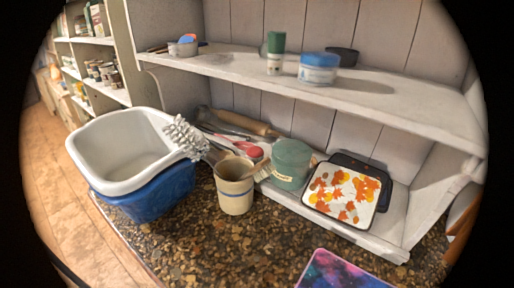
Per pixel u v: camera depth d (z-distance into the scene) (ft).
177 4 2.277
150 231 1.779
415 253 1.590
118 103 4.633
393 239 1.535
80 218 5.027
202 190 2.211
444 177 1.216
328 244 1.711
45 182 6.005
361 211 1.650
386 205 1.746
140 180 1.396
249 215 1.957
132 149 2.449
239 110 3.052
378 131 1.993
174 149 2.301
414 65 1.552
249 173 1.618
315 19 1.863
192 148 1.575
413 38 1.502
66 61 4.619
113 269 4.025
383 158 2.082
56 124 9.365
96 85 3.430
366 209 1.653
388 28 1.545
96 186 1.333
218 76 1.524
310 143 2.562
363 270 1.506
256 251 1.662
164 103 2.655
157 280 1.480
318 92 1.140
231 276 1.489
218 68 1.536
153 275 1.509
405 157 1.934
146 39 2.154
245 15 2.273
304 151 1.913
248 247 1.690
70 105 5.897
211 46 2.390
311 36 1.963
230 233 1.796
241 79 1.405
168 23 2.287
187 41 1.891
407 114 0.938
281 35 1.238
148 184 1.484
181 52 1.810
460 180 0.994
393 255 1.452
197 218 1.917
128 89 2.501
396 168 2.039
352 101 1.044
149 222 1.856
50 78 7.478
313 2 1.797
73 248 4.285
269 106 2.680
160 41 2.297
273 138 2.758
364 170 2.066
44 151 7.444
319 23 1.859
